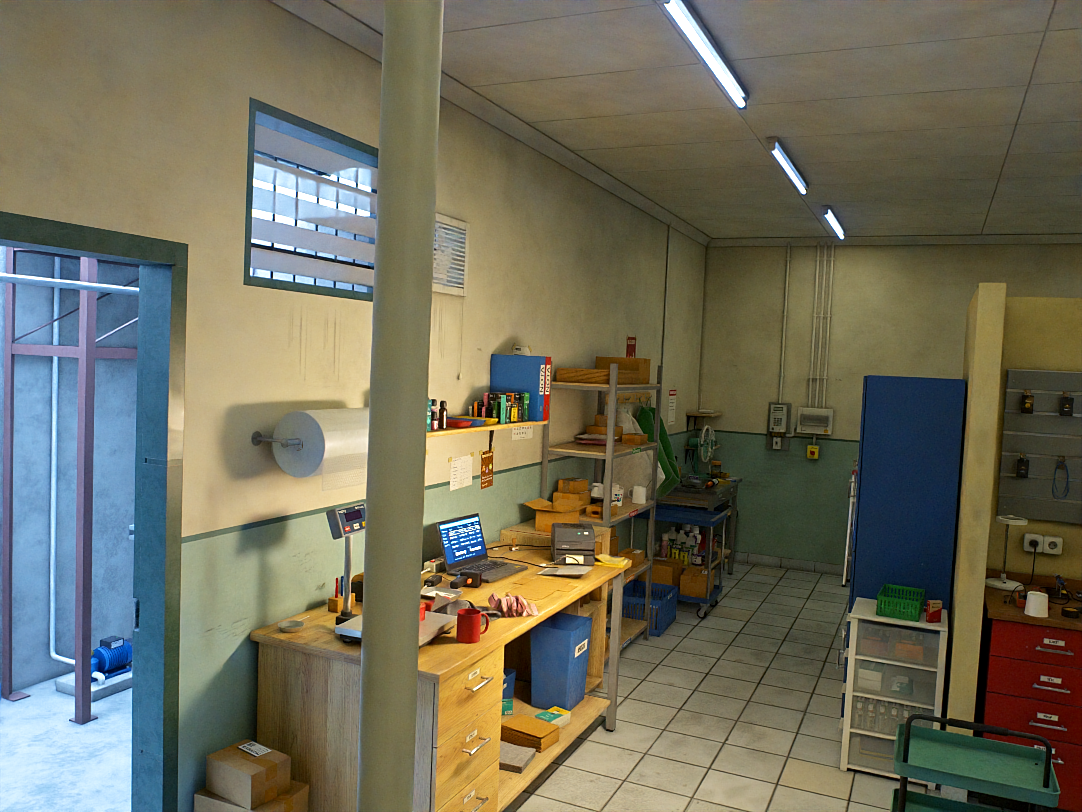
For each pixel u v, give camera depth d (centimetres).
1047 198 556.4
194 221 257.4
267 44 279.9
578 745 406.1
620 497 535.5
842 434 765.7
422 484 29.9
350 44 317.1
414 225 28.8
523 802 350.9
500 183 432.4
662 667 516.7
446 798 269.4
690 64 342.9
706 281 813.1
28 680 441.4
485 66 355.9
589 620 417.2
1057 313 397.1
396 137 28.6
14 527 430.1
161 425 254.4
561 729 385.6
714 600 650.9
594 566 404.9
